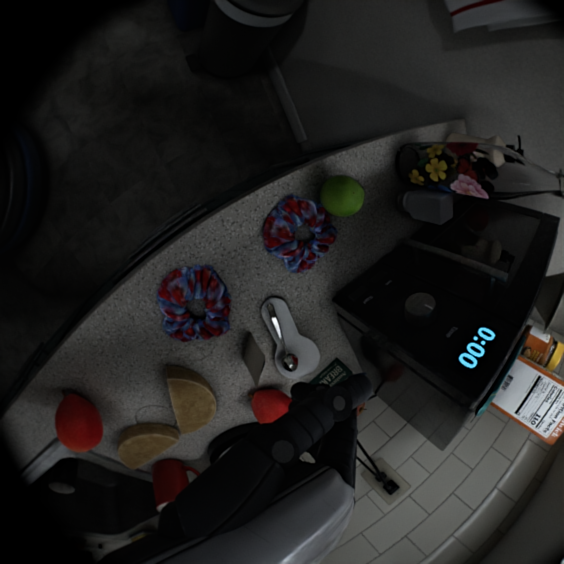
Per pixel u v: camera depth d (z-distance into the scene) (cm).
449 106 41.9
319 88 69.2
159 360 24.6
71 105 36.1
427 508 33.7
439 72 36.3
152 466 27.6
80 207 57.4
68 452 16.6
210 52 50.4
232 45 46.3
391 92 51.1
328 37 47.1
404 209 37.5
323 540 7.0
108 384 20.5
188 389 25.7
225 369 31.5
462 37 25.2
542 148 30.2
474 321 24.2
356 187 25.5
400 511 35.3
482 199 45.1
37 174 35.3
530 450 32.8
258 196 25.1
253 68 74.3
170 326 23.0
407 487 39.2
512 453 34.7
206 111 74.4
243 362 33.0
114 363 20.6
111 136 54.3
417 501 35.9
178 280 22.0
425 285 31.5
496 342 21.0
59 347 15.1
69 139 42.3
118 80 43.8
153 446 24.6
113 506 32.6
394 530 31.9
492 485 31.5
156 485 24.2
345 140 81.7
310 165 27.0
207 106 73.4
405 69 41.9
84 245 64.1
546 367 33.8
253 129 91.0
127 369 21.9
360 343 37.3
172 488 24.7
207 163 86.6
